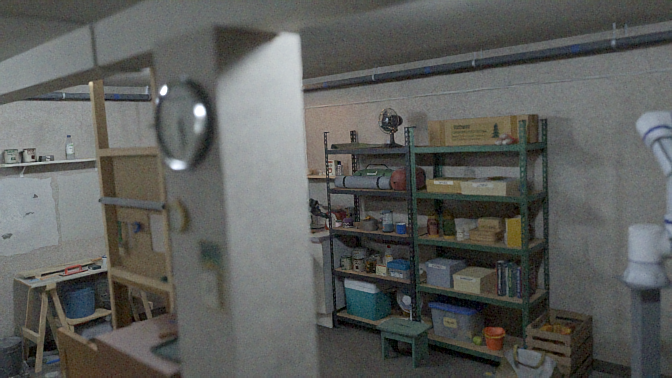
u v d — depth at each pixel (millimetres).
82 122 4806
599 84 3495
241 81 1777
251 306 1834
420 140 4481
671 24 3189
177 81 1766
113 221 3332
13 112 4387
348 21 2694
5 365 4107
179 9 1926
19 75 3117
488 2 2448
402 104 4564
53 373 4157
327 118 5175
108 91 4976
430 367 3912
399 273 4323
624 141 3432
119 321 3345
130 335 2533
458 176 4275
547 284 3816
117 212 3327
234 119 1760
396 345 4224
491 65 3790
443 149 3856
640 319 2701
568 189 3703
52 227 4632
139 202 2967
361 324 4595
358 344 4412
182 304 2007
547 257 3803
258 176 1842
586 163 3604
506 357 3510
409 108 4520
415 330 3943
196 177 1847
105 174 3287
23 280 4294
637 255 2671
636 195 3419
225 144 1735
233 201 1765
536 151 3826
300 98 1985
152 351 2298
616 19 3041
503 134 3593
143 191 3070
